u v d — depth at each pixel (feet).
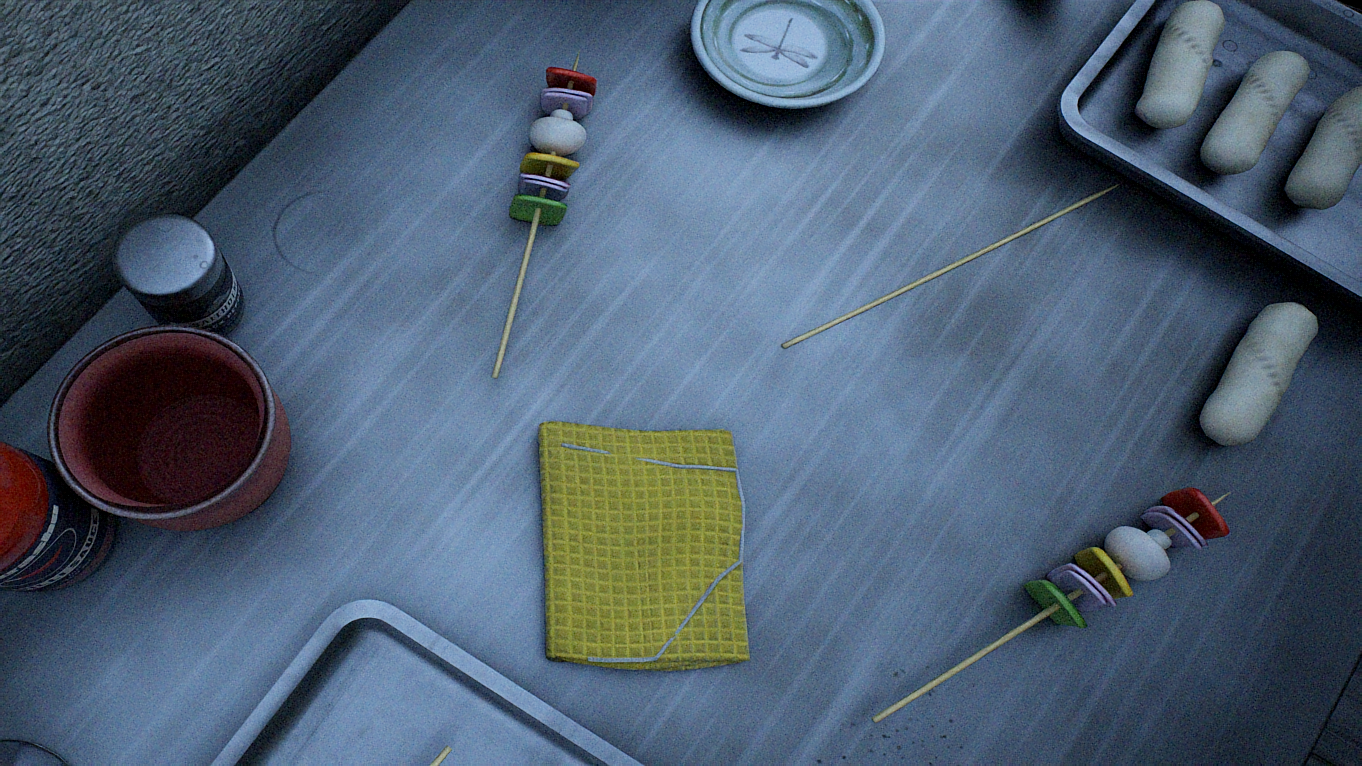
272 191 2.012
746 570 1.788
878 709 1.718
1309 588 1.777
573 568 1.750
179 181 2.161
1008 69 2.099
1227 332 1.924
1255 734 1.703
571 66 2.101
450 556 1.794
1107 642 1.750
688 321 1.929
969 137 2.050
